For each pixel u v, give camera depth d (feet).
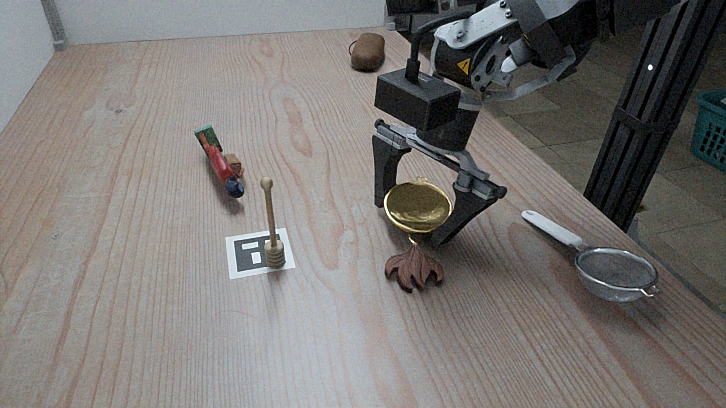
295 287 1.587
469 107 1.539
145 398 1.255
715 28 1.979
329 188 2.060
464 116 1.551
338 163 2.228
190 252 1.713
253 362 1.351
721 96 7.142
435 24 1.371
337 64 3.271
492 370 1.348
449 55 1.499
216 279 1.608
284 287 1.586
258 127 2.499
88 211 1.891
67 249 1.710
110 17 3.426
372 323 1.473
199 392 1.273
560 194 2.065
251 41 3.622
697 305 1.565
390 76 1.444
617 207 2.523
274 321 1.471
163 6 3.479
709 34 2.013
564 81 9.512
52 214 1.870
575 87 9.267
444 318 1.496
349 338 1.426
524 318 1.504
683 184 6.560
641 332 1.470
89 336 1.409
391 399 1.269
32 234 1.772
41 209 1.894
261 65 3.222
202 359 1.355
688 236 5.648
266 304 1.525
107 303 1.513
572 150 7.253
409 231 1.728
